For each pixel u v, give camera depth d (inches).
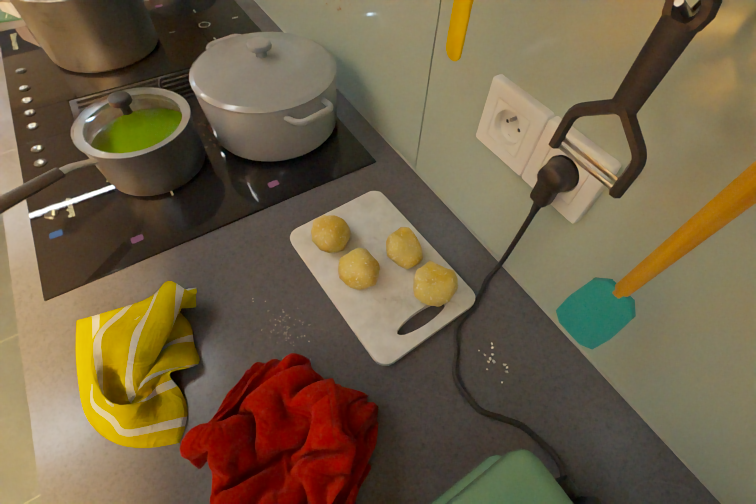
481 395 17.75
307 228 22.15
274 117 22.09
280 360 18.23
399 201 24.21
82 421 16.29
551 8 12.78
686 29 7.58
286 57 23.64
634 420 17.41
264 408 14.73
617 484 15.92
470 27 16.16
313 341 18.84
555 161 14.55
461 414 17.24
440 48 18.33
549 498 11.16
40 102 27.75
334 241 20.03
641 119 11.88
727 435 14.12
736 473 14.49
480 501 11.11
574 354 19.07
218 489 13.55
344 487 13.18
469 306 19.85
